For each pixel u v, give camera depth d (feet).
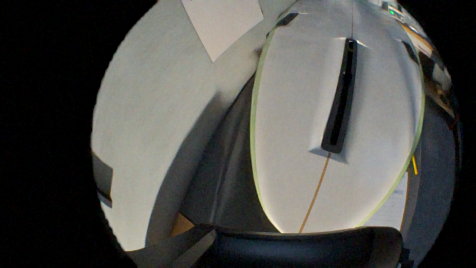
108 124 0.426
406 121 0.573
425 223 2.281
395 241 0.180
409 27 1.814
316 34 0.914
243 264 0.195
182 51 0.803
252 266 0.197
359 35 0.857
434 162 2.963
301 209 0.565
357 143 0.600
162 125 0.885
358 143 0.599
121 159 0.578
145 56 0.540
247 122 1.433
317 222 0.535
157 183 0.928
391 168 0.530
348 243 0.240
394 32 0.868
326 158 0.610
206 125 1.342
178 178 1.152
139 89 0.608
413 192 0.877
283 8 1.717
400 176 0.517
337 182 0.569
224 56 1.224
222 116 1.521
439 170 2.773
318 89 0.726
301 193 0.586
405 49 0.750
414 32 1.666
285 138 0.674
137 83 0.574
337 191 0.557
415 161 0.979
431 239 1.762
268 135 0.696
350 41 0.838
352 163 0.579
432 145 3.205
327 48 0.831
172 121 0.966
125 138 0.595
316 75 0.760
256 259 0.204
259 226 1.031
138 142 0.710
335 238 0.246
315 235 0.246
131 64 0.461
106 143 0.429
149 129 0.782
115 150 0.519
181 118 1.043
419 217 2.481
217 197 1.174
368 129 0.608
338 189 0.559
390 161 0.539
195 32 0.812
